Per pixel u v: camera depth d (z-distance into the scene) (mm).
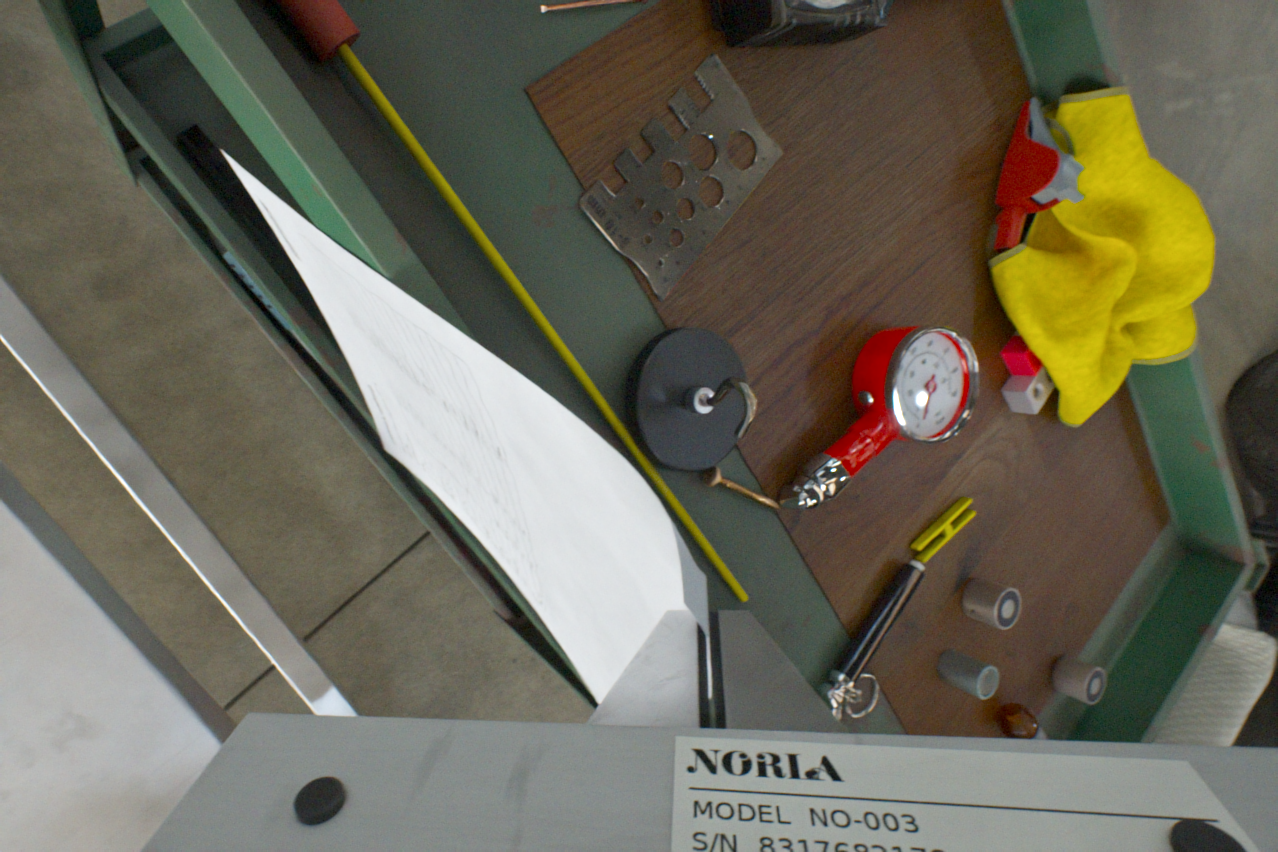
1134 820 77
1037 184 395
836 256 364
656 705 135
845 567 386
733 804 84
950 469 421
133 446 779
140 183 744
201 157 506
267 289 506
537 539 290
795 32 312
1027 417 453
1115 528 514
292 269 549
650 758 92
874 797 83
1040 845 75
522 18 278
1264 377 2209
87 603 360
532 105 283
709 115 319
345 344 384
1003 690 465
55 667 356
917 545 405
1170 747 85
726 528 347
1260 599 2381
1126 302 426
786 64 339
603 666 292
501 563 389
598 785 88
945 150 396
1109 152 417
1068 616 494
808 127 349
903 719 420
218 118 517
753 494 345
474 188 275
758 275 342
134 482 782
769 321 347
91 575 391
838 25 315
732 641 152
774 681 139
